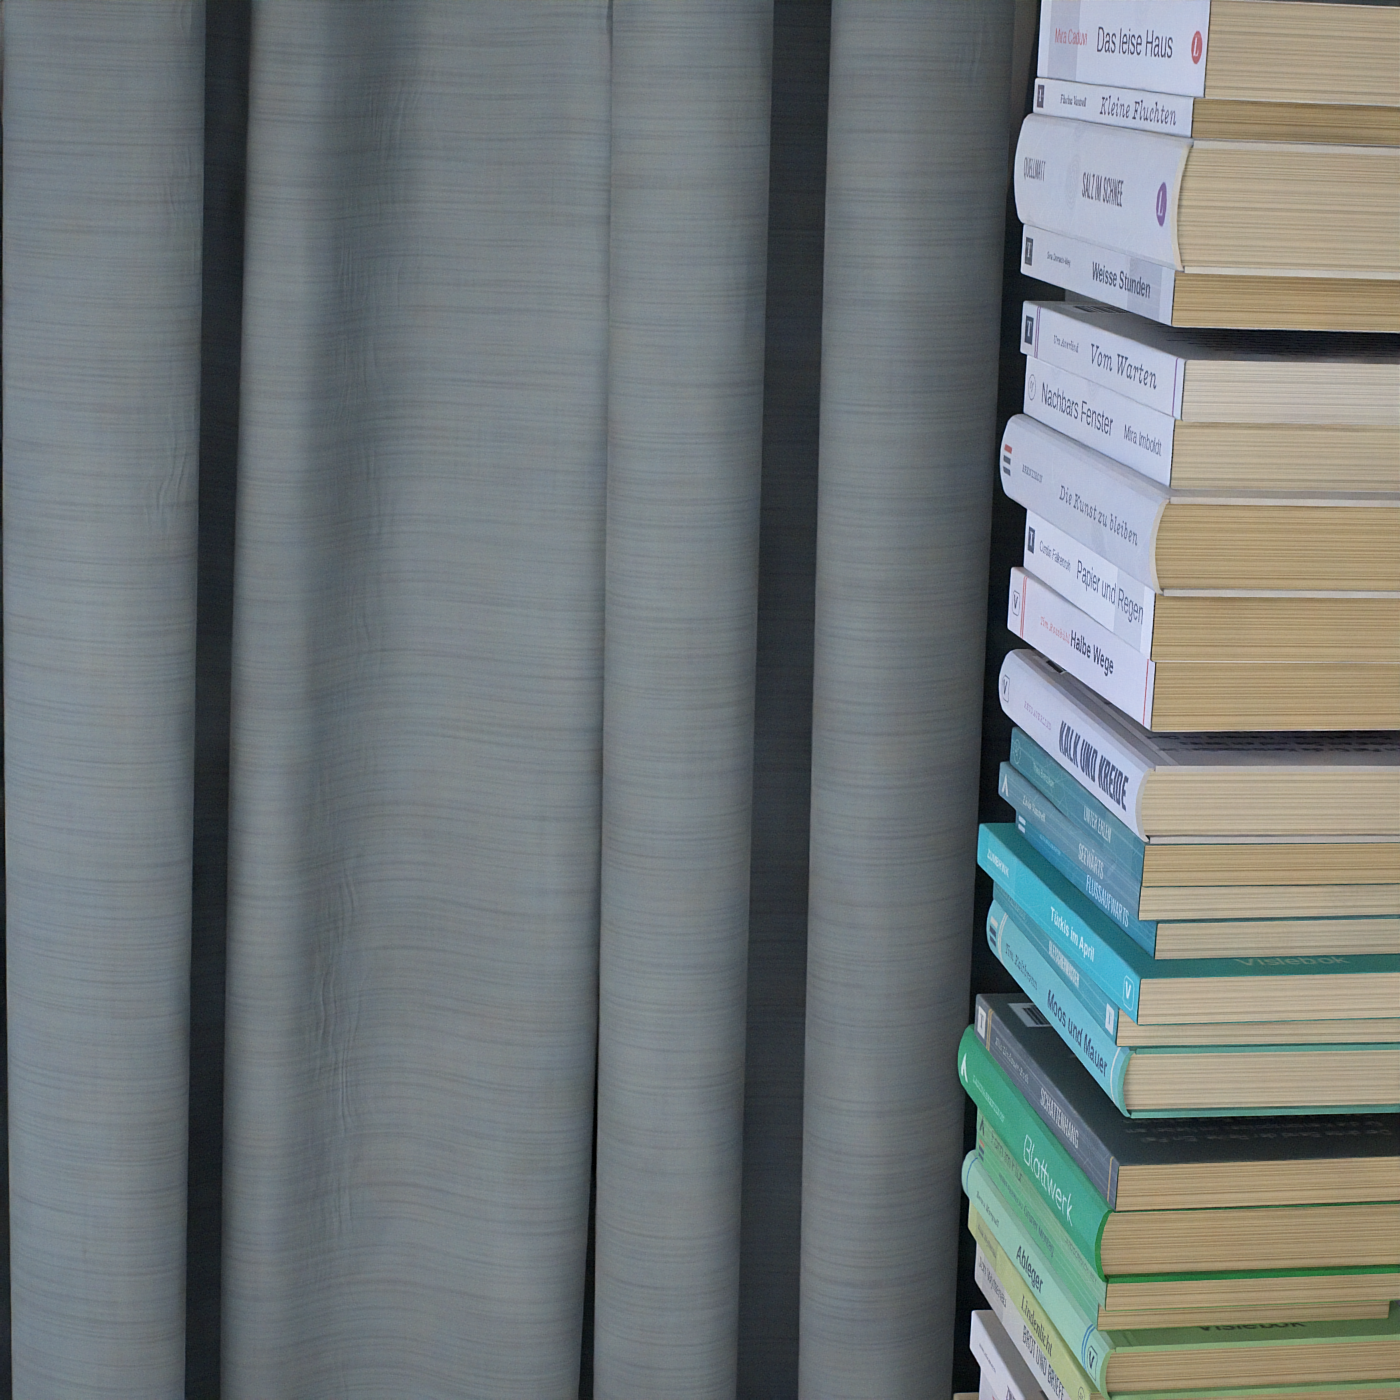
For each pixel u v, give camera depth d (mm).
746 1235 2068
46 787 1751
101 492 1710
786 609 1990
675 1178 1841
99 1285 1795
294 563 1781
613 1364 1880
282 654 1790
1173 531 1146
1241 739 1226
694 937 1813
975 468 1790
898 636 1778
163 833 1751
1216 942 1202
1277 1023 1213
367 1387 1920
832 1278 1852
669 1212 1845
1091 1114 1252
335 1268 1899
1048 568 1313
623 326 1759
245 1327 1877
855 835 1801
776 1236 2072
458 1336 1890
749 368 1766
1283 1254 1229
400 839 1869
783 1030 2044
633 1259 1857
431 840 1867
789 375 1959
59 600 1727
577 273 1775
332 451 1786
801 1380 1888
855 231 1744
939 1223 1866
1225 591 1150
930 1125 1846
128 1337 1800
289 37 1712
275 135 1724
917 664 1785
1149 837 1193
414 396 1825
